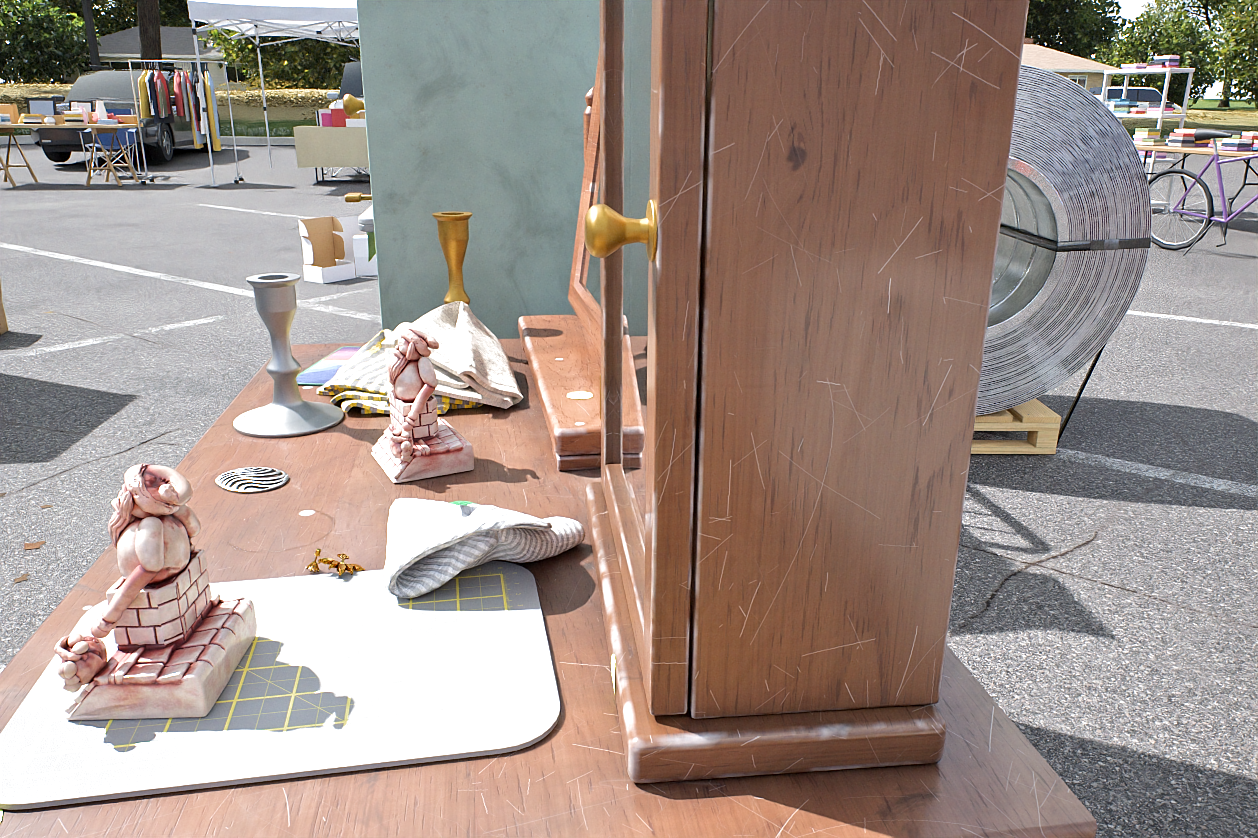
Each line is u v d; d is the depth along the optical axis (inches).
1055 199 113.10
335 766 15.32
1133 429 134.95
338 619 19.68
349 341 181.44
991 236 13.28
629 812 14.55
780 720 15.35
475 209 45.88
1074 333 118.64
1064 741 68.32
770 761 15.17
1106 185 112.90
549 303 47.87
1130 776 64.79
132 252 286.43
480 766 15.54
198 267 261.33
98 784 14.88
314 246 243.37
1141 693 74.00
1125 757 66.68
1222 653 79.53
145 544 16.23
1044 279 116.84
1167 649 80.06
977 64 12.51
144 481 16.56
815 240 13.03
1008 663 77.87
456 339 35.45
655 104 12.60
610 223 12.85
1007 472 118.67
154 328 190.67
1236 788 63.72
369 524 24.44
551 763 15.62
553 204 46.34
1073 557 96.34
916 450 14.22
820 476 14.18
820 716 15.46
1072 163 112.05
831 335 13.49
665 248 12.87
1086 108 110.08
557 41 44.02
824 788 15.10
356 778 15.24
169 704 16.36
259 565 22.23
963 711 17.05
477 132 44.78
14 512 105.00
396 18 42.74
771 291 13.19
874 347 13.62
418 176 45.02
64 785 14.85
